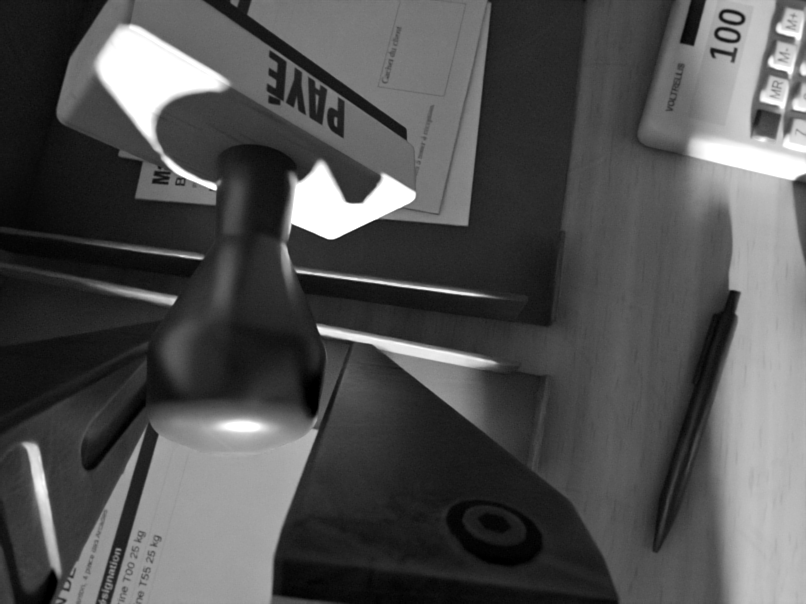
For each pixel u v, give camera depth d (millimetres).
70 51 364
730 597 261
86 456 69
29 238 281
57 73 356
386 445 57
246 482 293
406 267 309
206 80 75
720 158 297
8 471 54
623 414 283
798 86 289
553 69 323
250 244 82
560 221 304
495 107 322
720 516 268
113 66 72
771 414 275
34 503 59
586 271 300
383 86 329
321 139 89
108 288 267
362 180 99
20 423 54
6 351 70
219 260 80
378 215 111
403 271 309
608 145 313
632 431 281
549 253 301
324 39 340
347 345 304
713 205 299
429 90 325
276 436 74
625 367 287
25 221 344
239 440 72
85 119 82
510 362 234
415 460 55
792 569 260
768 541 264
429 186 313
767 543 264
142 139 87
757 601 259
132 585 289
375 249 313
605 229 303
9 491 55
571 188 310
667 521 263
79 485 66
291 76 87
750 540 265
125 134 86
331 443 56
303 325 78
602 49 325
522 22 332
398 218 313
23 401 56
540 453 284
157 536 293
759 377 279
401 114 324
